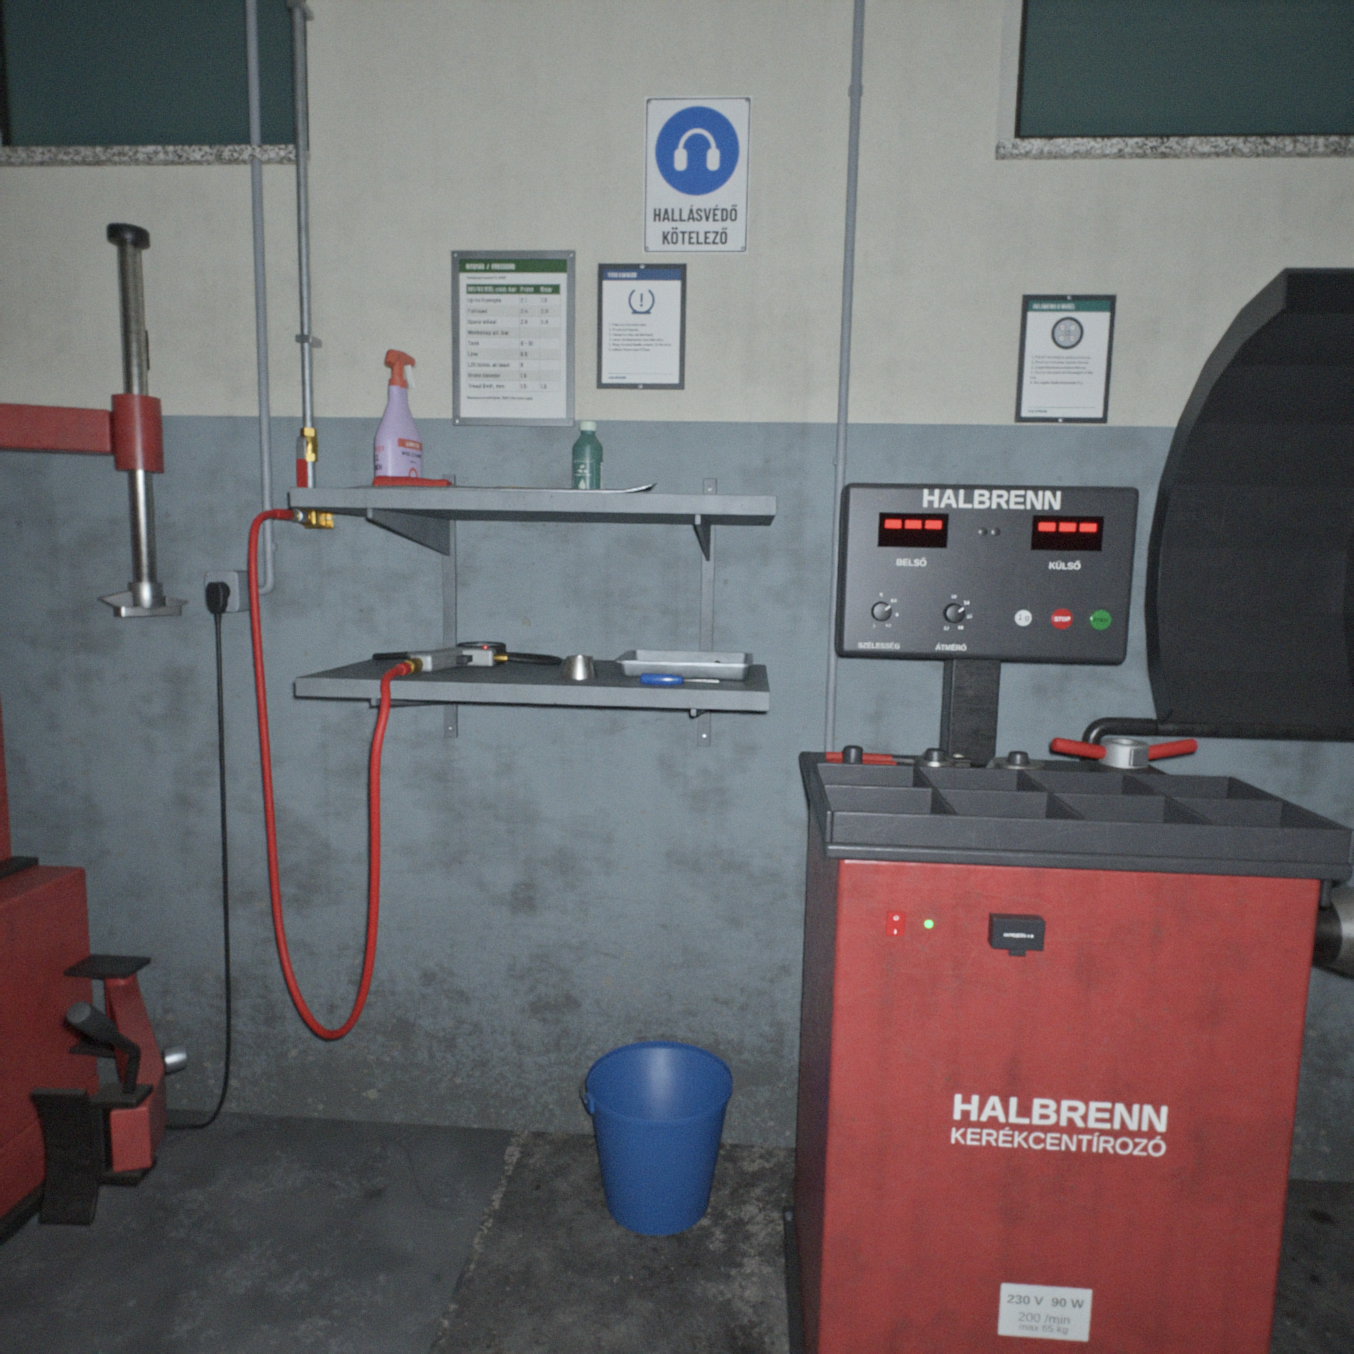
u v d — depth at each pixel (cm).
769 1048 196.0
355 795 195.6
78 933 184.7
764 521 162.0
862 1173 117.0
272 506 188.2
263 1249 165.9
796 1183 169.9
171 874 200.6
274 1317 151.2
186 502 190.6
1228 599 174.2
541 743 191.5
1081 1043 113.1
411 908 197.8
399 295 182.6
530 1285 159.0
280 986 202.0
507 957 197.6
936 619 150.5
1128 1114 113.7
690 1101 189.6
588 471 174.4
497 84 176.7
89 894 202.5
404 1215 175.2
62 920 180.2
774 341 178.8
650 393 181.6
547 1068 200.0
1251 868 107.1
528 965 197.5
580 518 165.6
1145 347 174.3
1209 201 170.5
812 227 175.8
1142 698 182.0
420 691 148.6
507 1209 177.4
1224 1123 113.0
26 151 181.3
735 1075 197.2
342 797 195.9
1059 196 172.2
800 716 187.1
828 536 182.5
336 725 194.1
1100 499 146.5
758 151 174.9
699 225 177.0
